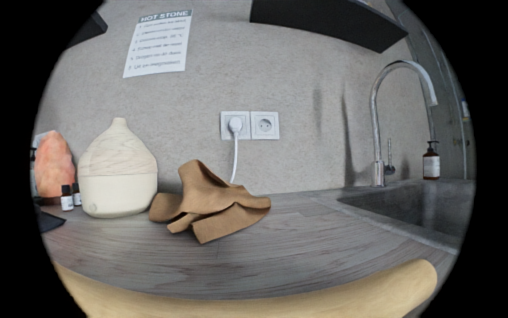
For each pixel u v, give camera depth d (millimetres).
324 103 480
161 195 241
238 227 187
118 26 370
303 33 473
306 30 472
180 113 414
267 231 183
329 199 319
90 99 365
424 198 389
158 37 395
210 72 426
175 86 411
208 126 426
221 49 430
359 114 502
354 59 506
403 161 541
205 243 155
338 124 488
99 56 364
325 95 481
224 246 149
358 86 505
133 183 237
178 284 90
